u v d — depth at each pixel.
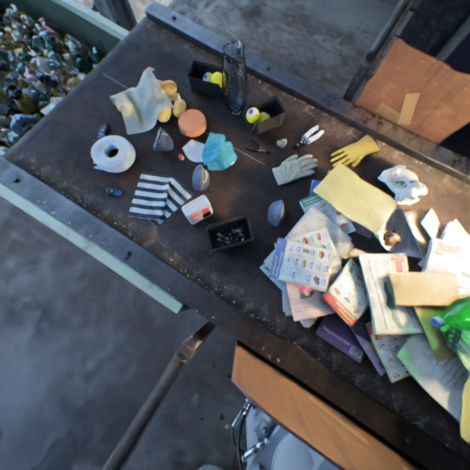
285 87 1.063
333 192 0.846
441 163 0.973
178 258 0.882
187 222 0.919
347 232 0.867
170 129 1.024
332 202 0.829
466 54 1.396
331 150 1.017
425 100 0.890
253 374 0.578
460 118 0.882
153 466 1.408
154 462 1.412
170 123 1.032
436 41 1.736
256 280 0.869
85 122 1.022
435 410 0.777
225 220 0.839
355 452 0.504
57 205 0.886
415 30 1.753
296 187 0.968
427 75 0.824
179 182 0.960
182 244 0.896
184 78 1.096
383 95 0.952
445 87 0.827
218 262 0.882
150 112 1.022
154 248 0.889
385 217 0.812
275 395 0.529
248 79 1.104
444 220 0.947
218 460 1.421
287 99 1.080
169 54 1.129
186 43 1.149
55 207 0.884
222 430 1.459
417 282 0.769
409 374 0.754
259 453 1.028
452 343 0.706
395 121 1.013
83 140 0.999
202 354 1.566
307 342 0.819
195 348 0.705
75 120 1.023
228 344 1.586
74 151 0.985
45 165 0.965
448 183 0.990
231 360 1.561
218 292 0.855
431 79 0.828
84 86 1.070
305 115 1.060
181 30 1.122
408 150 0.998
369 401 0.747
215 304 0.810
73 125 1.016
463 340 0.723
